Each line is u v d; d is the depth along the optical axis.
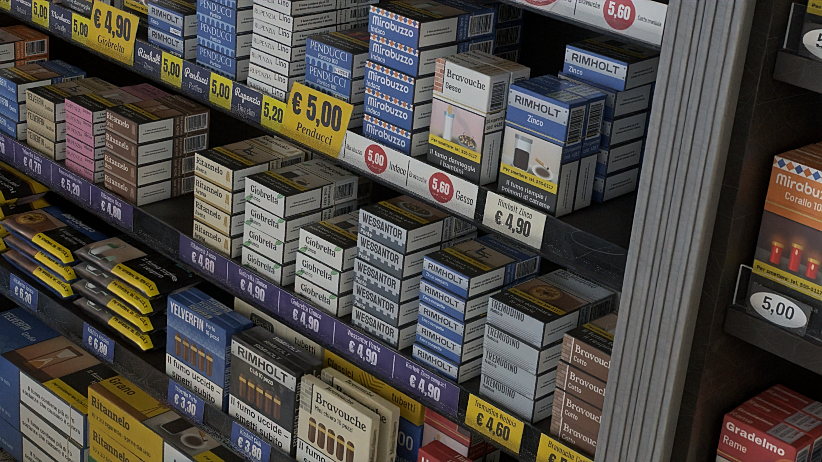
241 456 1.343
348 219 1.252
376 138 1.131
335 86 1.154
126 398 1.577
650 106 1.063
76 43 1.385
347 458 1.250
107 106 1.435
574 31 1.257
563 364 1.042
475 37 1.118
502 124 1.060
